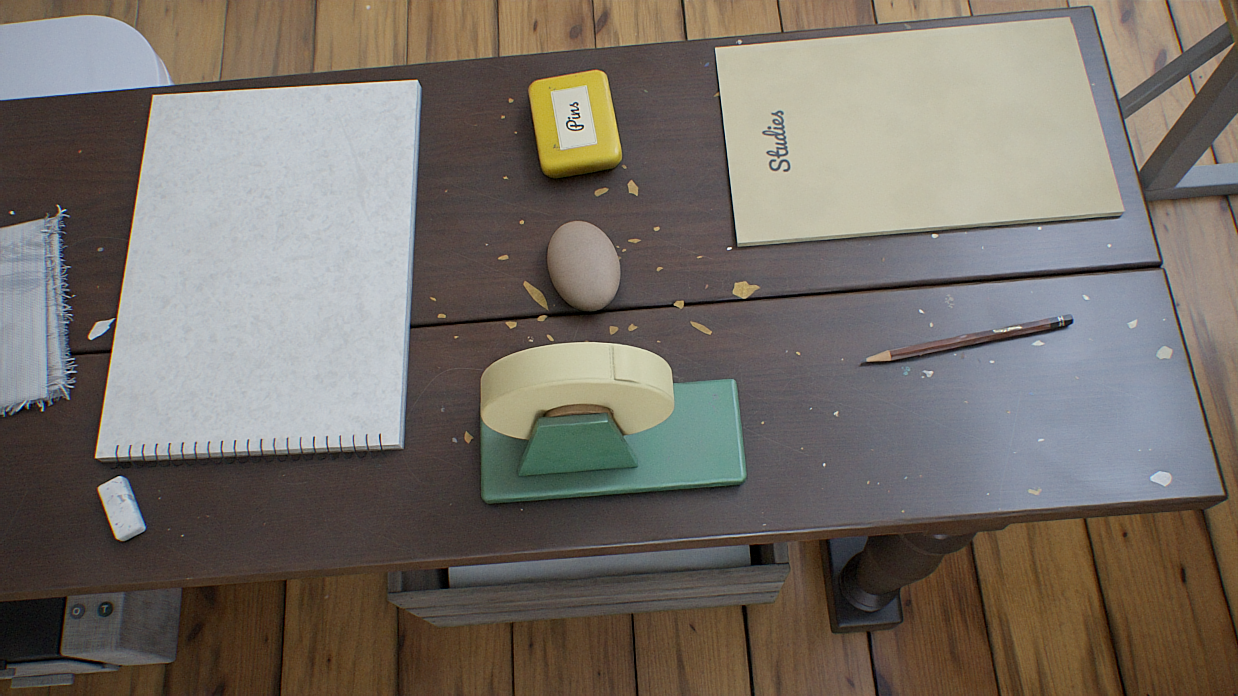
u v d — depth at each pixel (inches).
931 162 30.88
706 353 29.28
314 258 30.50
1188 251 60.36
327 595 55.77
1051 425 28.05
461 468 28.44
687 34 67.61
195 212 31.25
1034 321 28.82
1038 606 53.72
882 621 51.00
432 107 32.69
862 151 31.14
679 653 53.78
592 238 29.56
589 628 54.45
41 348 30.13
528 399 23.18
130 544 28.15
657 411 24.57
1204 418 27.92
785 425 28.42
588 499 27.96
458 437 28.77
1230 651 52.46
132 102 33.33
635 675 53.94
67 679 53.69
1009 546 54.88
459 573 52.93
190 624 55.57
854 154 31.12
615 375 22.62
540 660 54.00
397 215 30.87
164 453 28.57
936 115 31.48
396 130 31.94
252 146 31.99
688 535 27.48
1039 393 28.38
